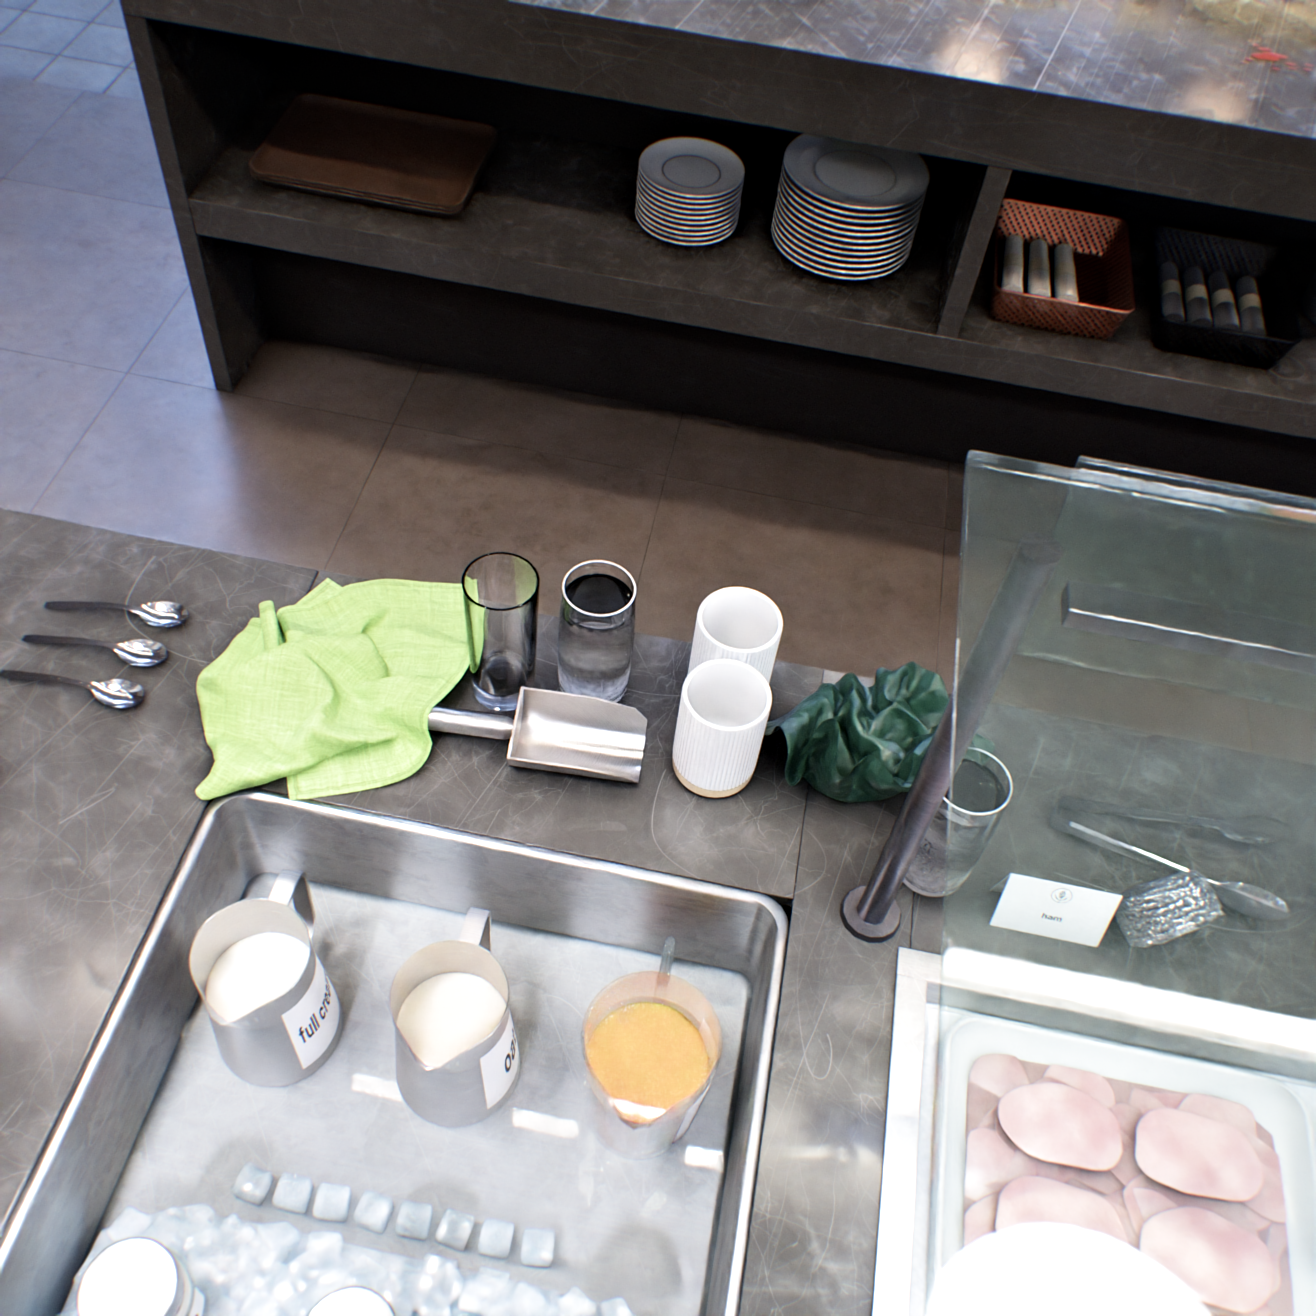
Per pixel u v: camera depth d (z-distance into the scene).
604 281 2.330
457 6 1.987
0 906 0.988
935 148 2.020
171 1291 0.820
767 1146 0.922
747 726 1.019
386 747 1.102
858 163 2.330
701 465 2.703
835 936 1.030
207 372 2.758
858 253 2.289
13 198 3.086
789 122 2.032
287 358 2.807
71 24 3.610
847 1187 0.909
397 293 2.697
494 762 1.107
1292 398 2.257
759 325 2.341
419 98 2.591
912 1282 0.906
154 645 1.148
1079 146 1.975
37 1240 0.874
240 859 1.127
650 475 2.672
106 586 1.192
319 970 1.012
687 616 2.441
